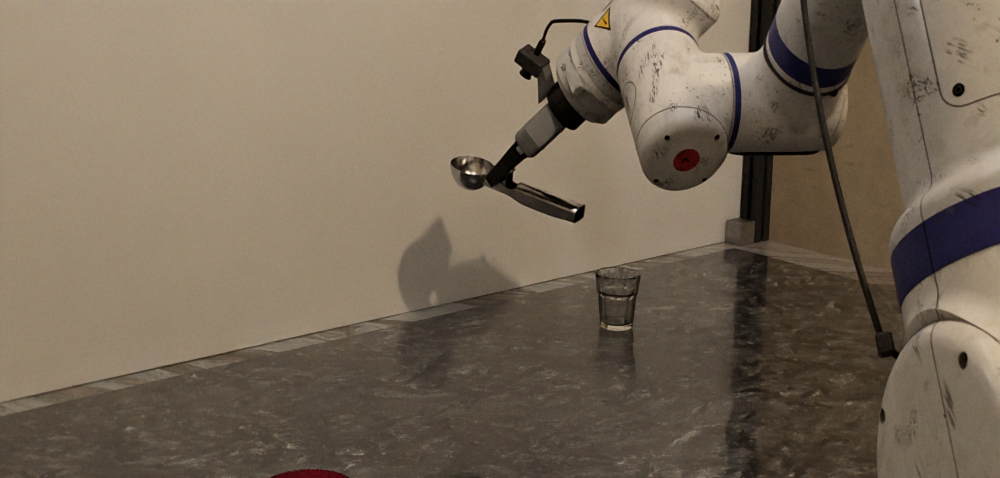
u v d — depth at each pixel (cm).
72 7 134.5
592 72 143.0
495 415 134.8
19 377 137.2
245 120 150.6
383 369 148.6
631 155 196.9
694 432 131.0
